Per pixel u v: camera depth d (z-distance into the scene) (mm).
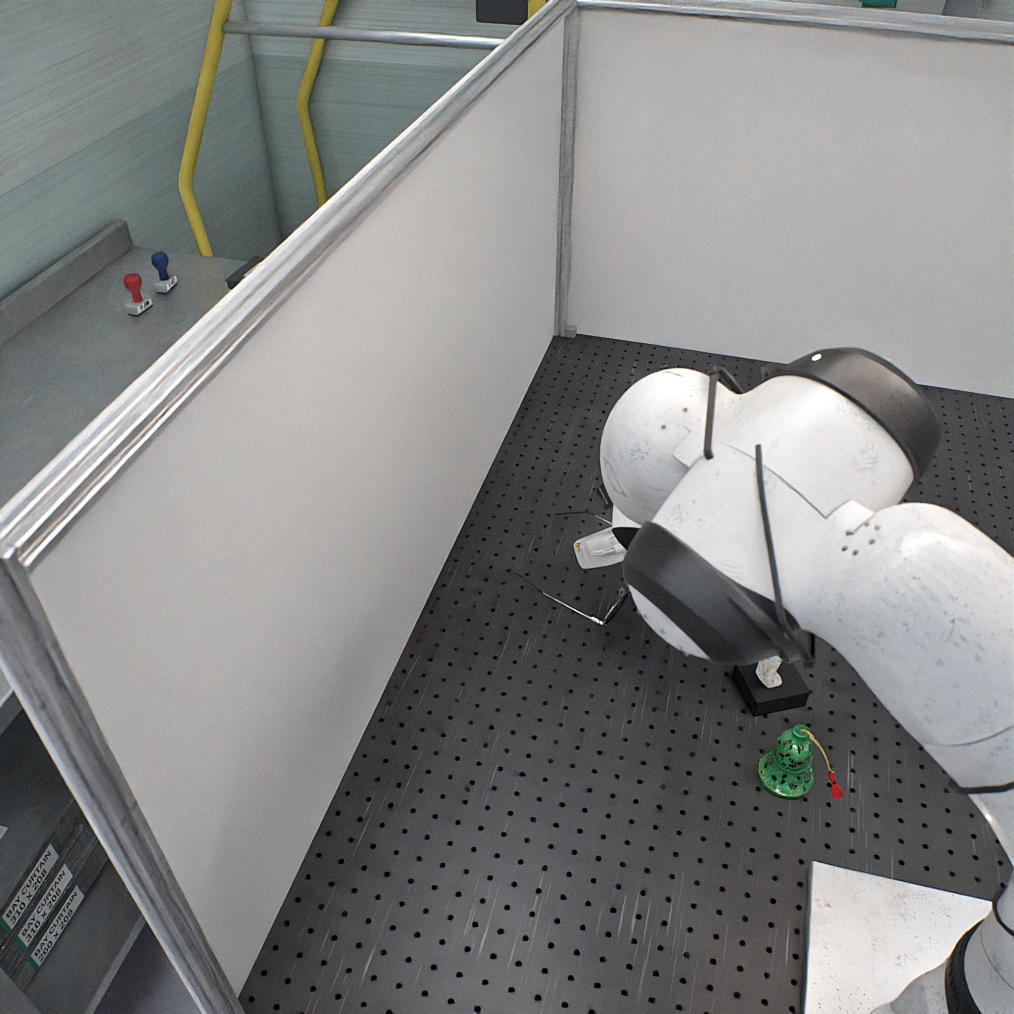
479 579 1242
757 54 1344
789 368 572
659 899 903
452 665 1130
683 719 1068
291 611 802
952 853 939
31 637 453
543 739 1048
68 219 1756
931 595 458
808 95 1360
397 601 1090
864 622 477
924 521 479
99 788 532
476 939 873
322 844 949
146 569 576
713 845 947
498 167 1174
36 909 1371
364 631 996
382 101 2242
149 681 601
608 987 839
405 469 1033
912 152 1369
